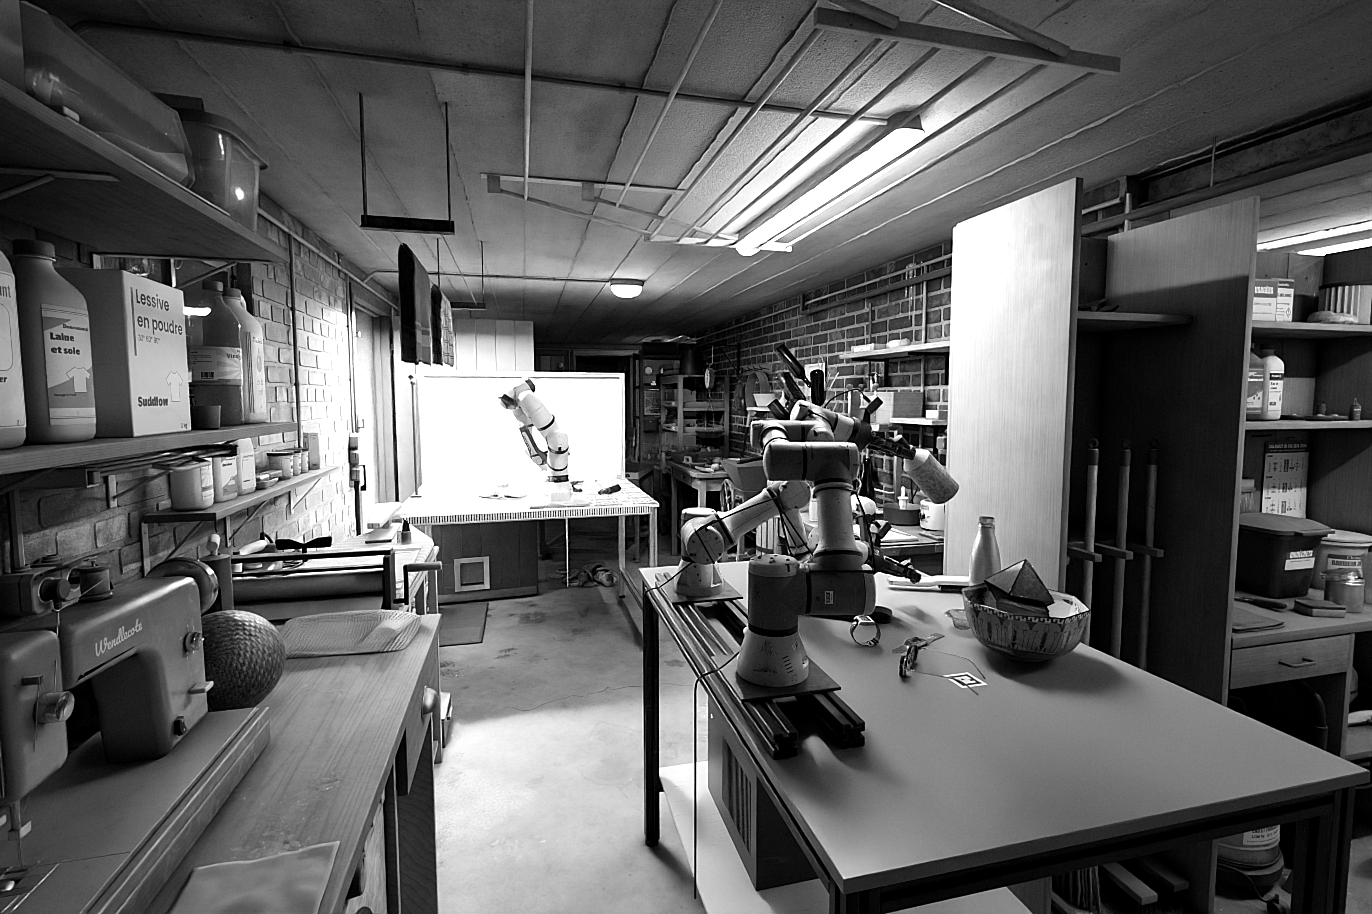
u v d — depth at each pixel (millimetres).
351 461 3313
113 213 1062
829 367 4081
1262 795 881
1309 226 2702
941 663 1310
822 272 3690
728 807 1775
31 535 1170
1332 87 1483
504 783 2397
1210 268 1718
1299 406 2282
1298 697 1947
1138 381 1925
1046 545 1577
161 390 997
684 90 1505
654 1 1164
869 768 940
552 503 3358
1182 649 1812
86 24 1203
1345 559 2082
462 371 4223
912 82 1461
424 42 1291
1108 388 2024
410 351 1947
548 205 2115
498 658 3543
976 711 1110
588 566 5091
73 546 1275
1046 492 1574
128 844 680
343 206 2417
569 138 1783
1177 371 1810
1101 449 2053
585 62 1376
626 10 1191
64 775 804
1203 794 878
